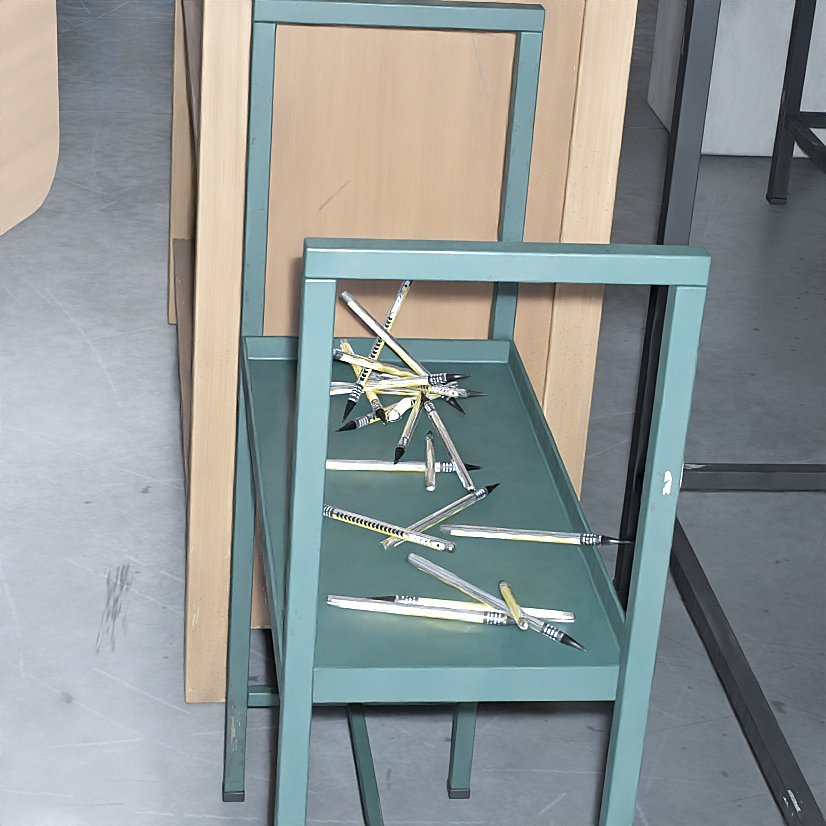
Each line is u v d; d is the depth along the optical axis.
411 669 1.430
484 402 1.876
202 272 2.080
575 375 2.178
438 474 1.742
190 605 2.241
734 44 4.063
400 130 2.048
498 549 1.634
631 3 2.014
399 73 2.023
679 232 2.363
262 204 1.867
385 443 1.788
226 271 2.083
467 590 1.536
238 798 2.136
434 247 1.284
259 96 1.824
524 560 1.621
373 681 1.431
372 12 1.804
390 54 2.014
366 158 2.056
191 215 3.151
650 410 2.456
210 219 2.057
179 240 3.156
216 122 2.016
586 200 2.096
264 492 1.645
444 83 2.033
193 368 2.127
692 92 2.293
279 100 2.020
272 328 2.121
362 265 1.278
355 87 2.024
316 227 2.080
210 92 2.003
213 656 2.271
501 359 1.956
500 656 1.493
